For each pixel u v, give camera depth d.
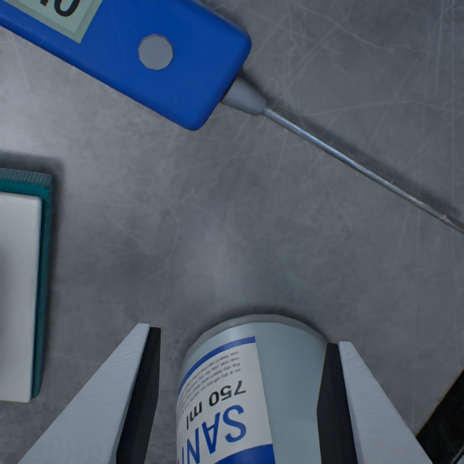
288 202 0.298
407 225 0.307
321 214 0.302
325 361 0.122
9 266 0.282
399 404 0.360
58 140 0.279
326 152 0.278
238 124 0.280
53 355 0.331
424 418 0.366
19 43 0.259
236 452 0.254
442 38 0.267
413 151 0.290
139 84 0.251
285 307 0.325
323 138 0.285
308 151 0.287
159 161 0.286
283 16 0.260
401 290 0.324
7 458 0.363
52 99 0.271
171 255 0.308
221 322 0.327
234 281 0.317
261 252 0.310
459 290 0.326
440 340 0.340
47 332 0.325
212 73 0.251
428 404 0.361
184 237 0.304
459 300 0.329
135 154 0.284
